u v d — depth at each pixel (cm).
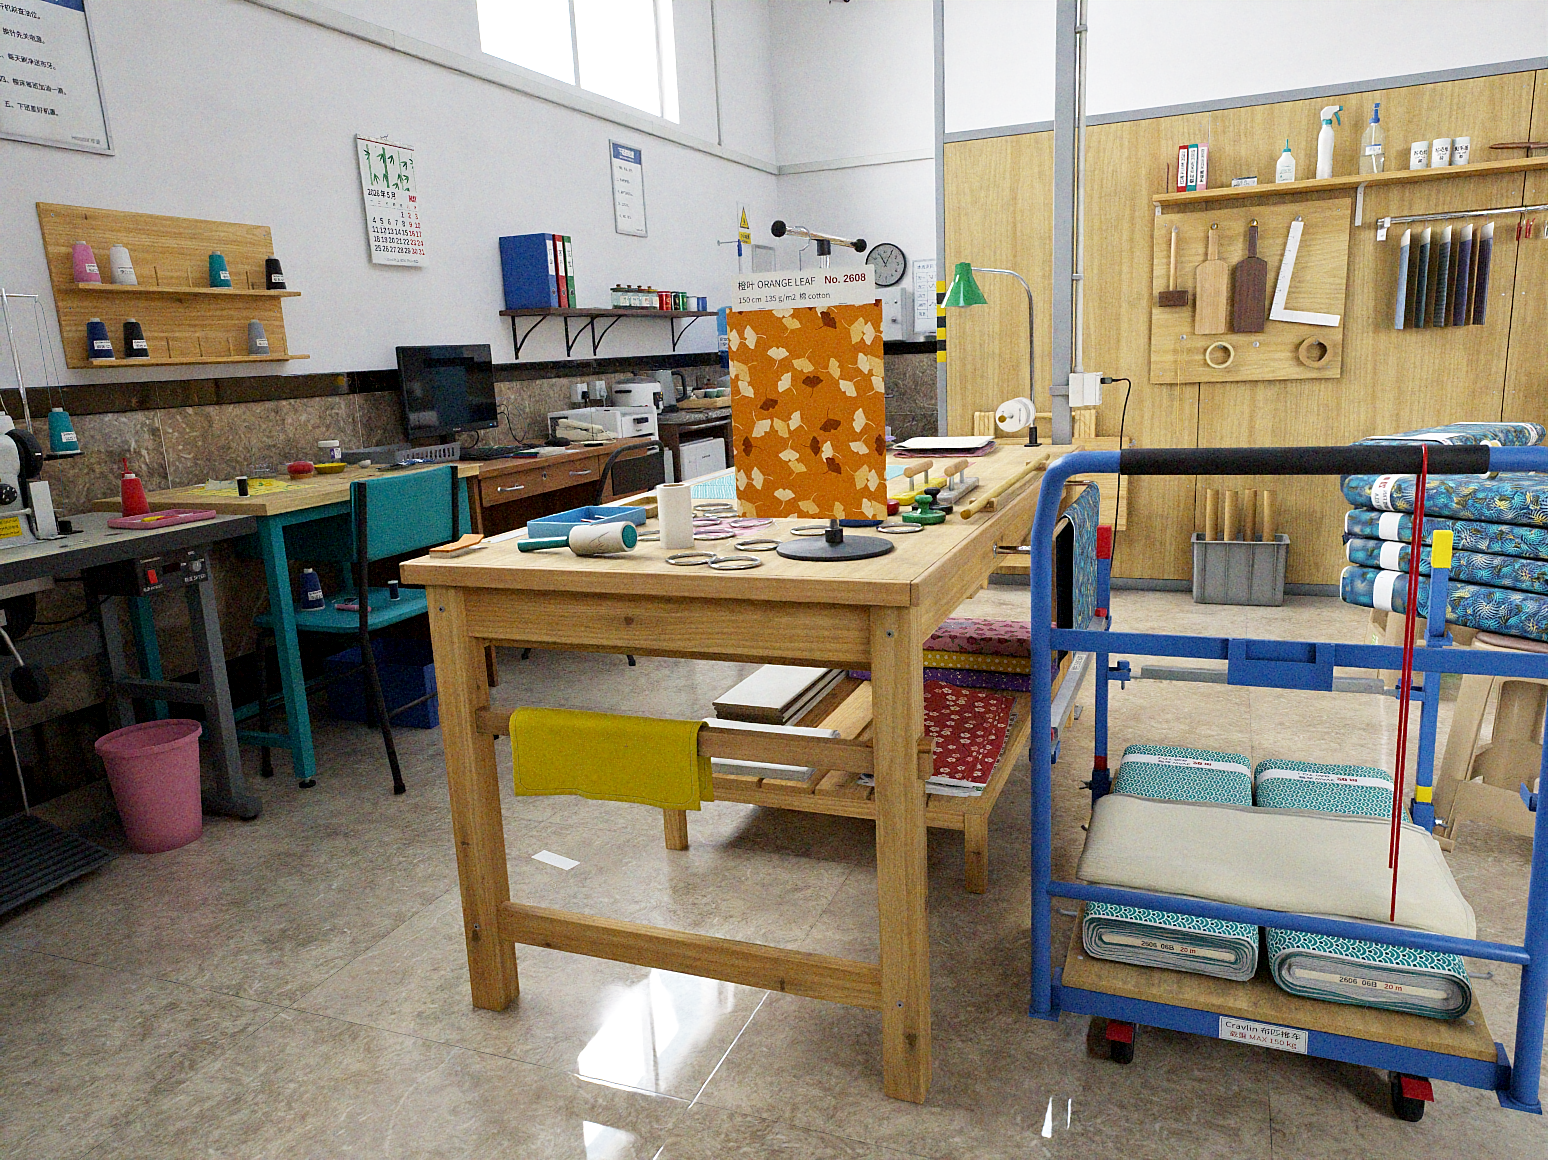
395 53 413.8
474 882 187.7
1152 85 660.2
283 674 292.1
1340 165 417.5
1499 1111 158.2
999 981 193.9
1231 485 454.7
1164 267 443.7
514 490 378.9
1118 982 160.5
